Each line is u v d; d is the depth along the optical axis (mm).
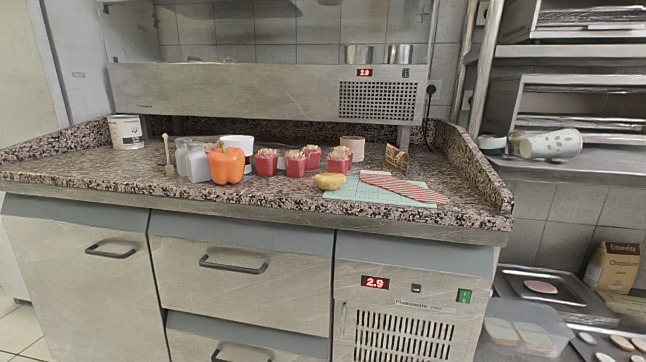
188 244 722
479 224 554
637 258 1167
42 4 925
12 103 1006
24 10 887
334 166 739
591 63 1088
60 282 867
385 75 918
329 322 714
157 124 1383
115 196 718
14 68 959
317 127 1351
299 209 622
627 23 861
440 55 1195
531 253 1371
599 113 1108
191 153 686
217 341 809
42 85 958
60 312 912
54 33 956
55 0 951
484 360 923
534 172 694
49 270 860
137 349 892
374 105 952
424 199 606
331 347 811
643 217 1229
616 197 1226
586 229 1290
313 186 695
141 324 852
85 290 856
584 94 1099
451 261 609
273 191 654
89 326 905
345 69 936
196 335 819
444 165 930
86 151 1009
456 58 1187
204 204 672
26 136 1038
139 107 1129
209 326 817
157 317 829
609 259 1179
